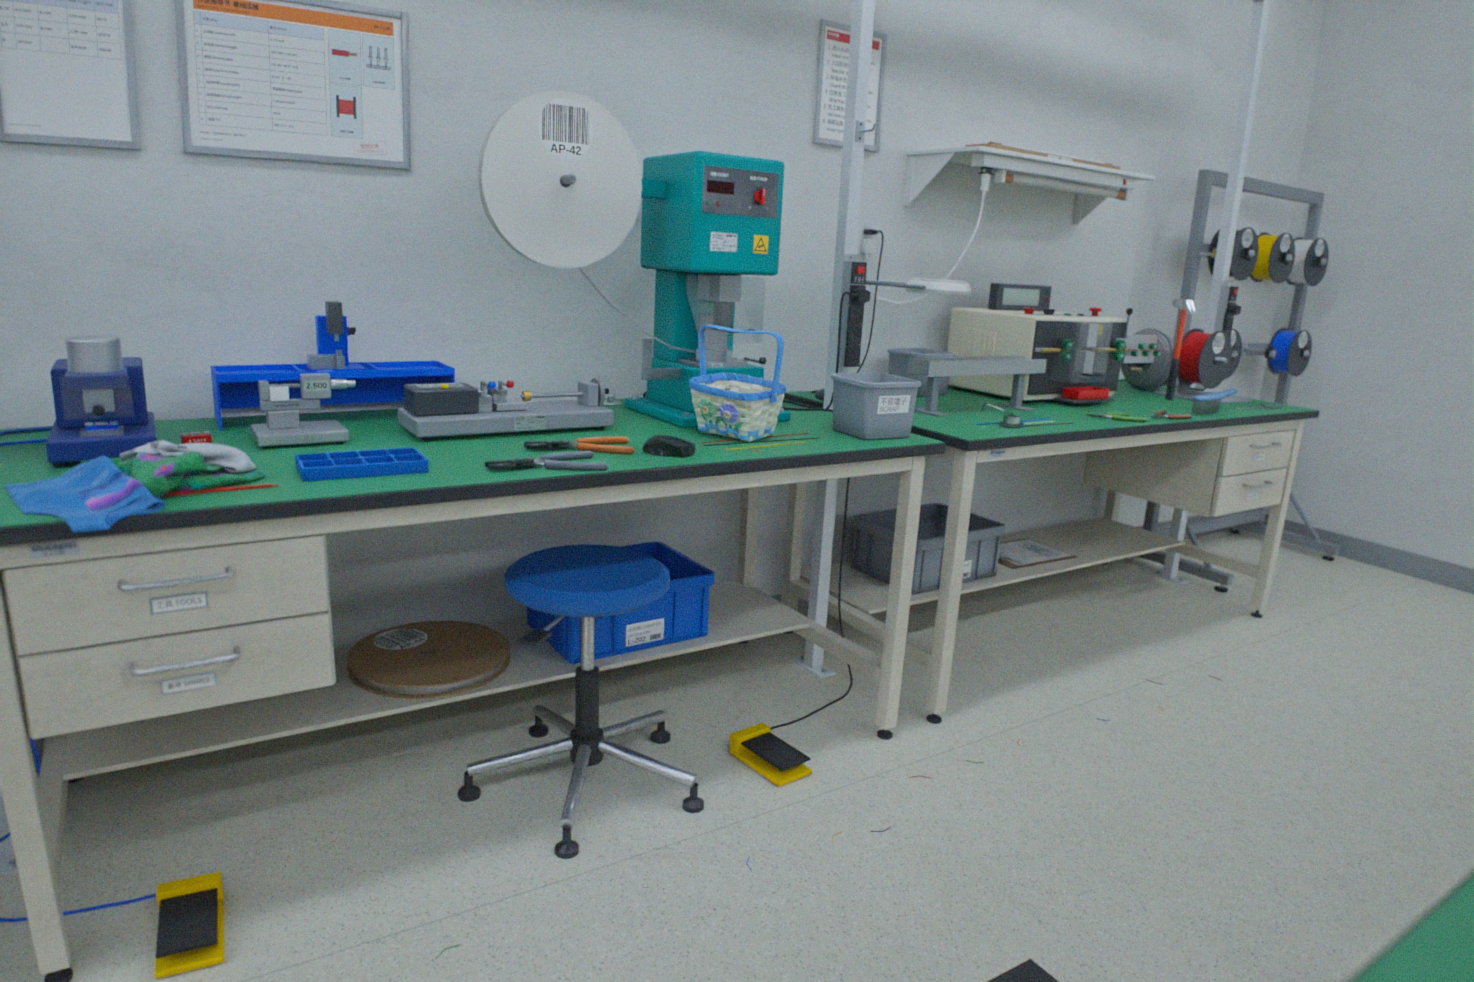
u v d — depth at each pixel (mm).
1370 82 3739
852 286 2330
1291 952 1592
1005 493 3432
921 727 2346
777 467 1845
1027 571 2999
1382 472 3863
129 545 1283
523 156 1877
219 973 1422
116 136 1733
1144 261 3561
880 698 2263
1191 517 4175
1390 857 1875
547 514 2439
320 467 1475
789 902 1676
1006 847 1868
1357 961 1572
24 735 1265
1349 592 3553
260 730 1783
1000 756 2223
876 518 2958
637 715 2330
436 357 2183
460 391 1844
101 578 1277
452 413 1846
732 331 1956
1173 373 3028
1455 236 3545
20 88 1633
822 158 2639
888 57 2679
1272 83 3760
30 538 1190
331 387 1753
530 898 1647
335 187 1975
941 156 2690
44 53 1640
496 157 1848
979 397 2846
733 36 2397
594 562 1931
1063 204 3233
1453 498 3645
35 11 1616
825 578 2581
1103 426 2435
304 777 1971
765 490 2815
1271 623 3184
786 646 2795
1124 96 3276
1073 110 3150
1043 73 3032
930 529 3121
